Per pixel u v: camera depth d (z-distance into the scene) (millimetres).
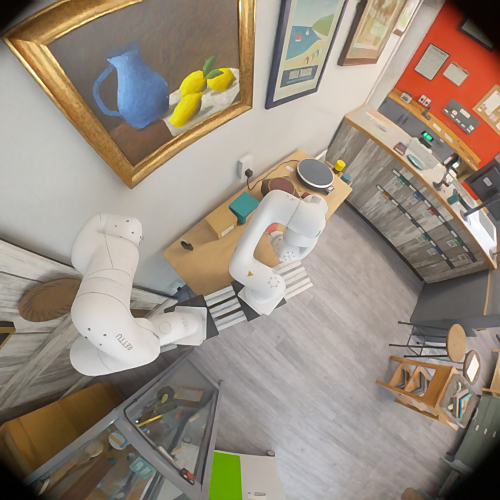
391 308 1591
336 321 1541
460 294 1100
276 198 427
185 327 448
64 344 542
